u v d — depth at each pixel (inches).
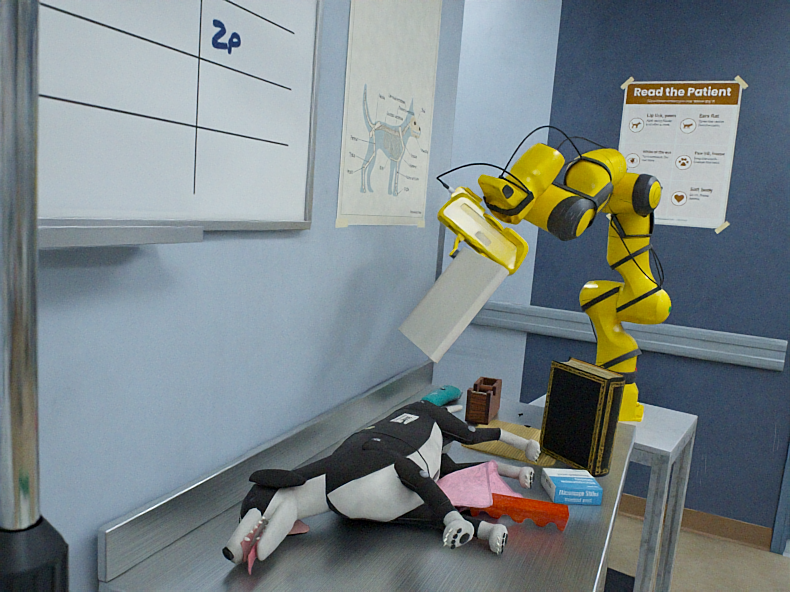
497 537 35.23
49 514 28.62
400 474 36.12
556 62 112.61
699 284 106.15
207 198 34.68
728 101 101.69
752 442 104.91
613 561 98.64
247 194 37.78
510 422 58.44
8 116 10.62
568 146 113.13
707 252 105.18
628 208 63.60
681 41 103.80
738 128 101.51
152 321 32.95
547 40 112.91
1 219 10.86
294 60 40.32
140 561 32.09
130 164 29.59
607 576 76.69
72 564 30.14
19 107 10.68
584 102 111.25
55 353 27.90
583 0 109.67
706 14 101.86
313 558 33.79
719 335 104.83
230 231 37.73
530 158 51.04
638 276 67.57
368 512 35.65
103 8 27.13
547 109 114.07
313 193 45.53
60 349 28.11
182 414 35.94
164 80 30.79
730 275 104.03
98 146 27.85
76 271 28.36
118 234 25.89
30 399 11.55
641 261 67.58
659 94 105.94
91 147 27.53
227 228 36.19
